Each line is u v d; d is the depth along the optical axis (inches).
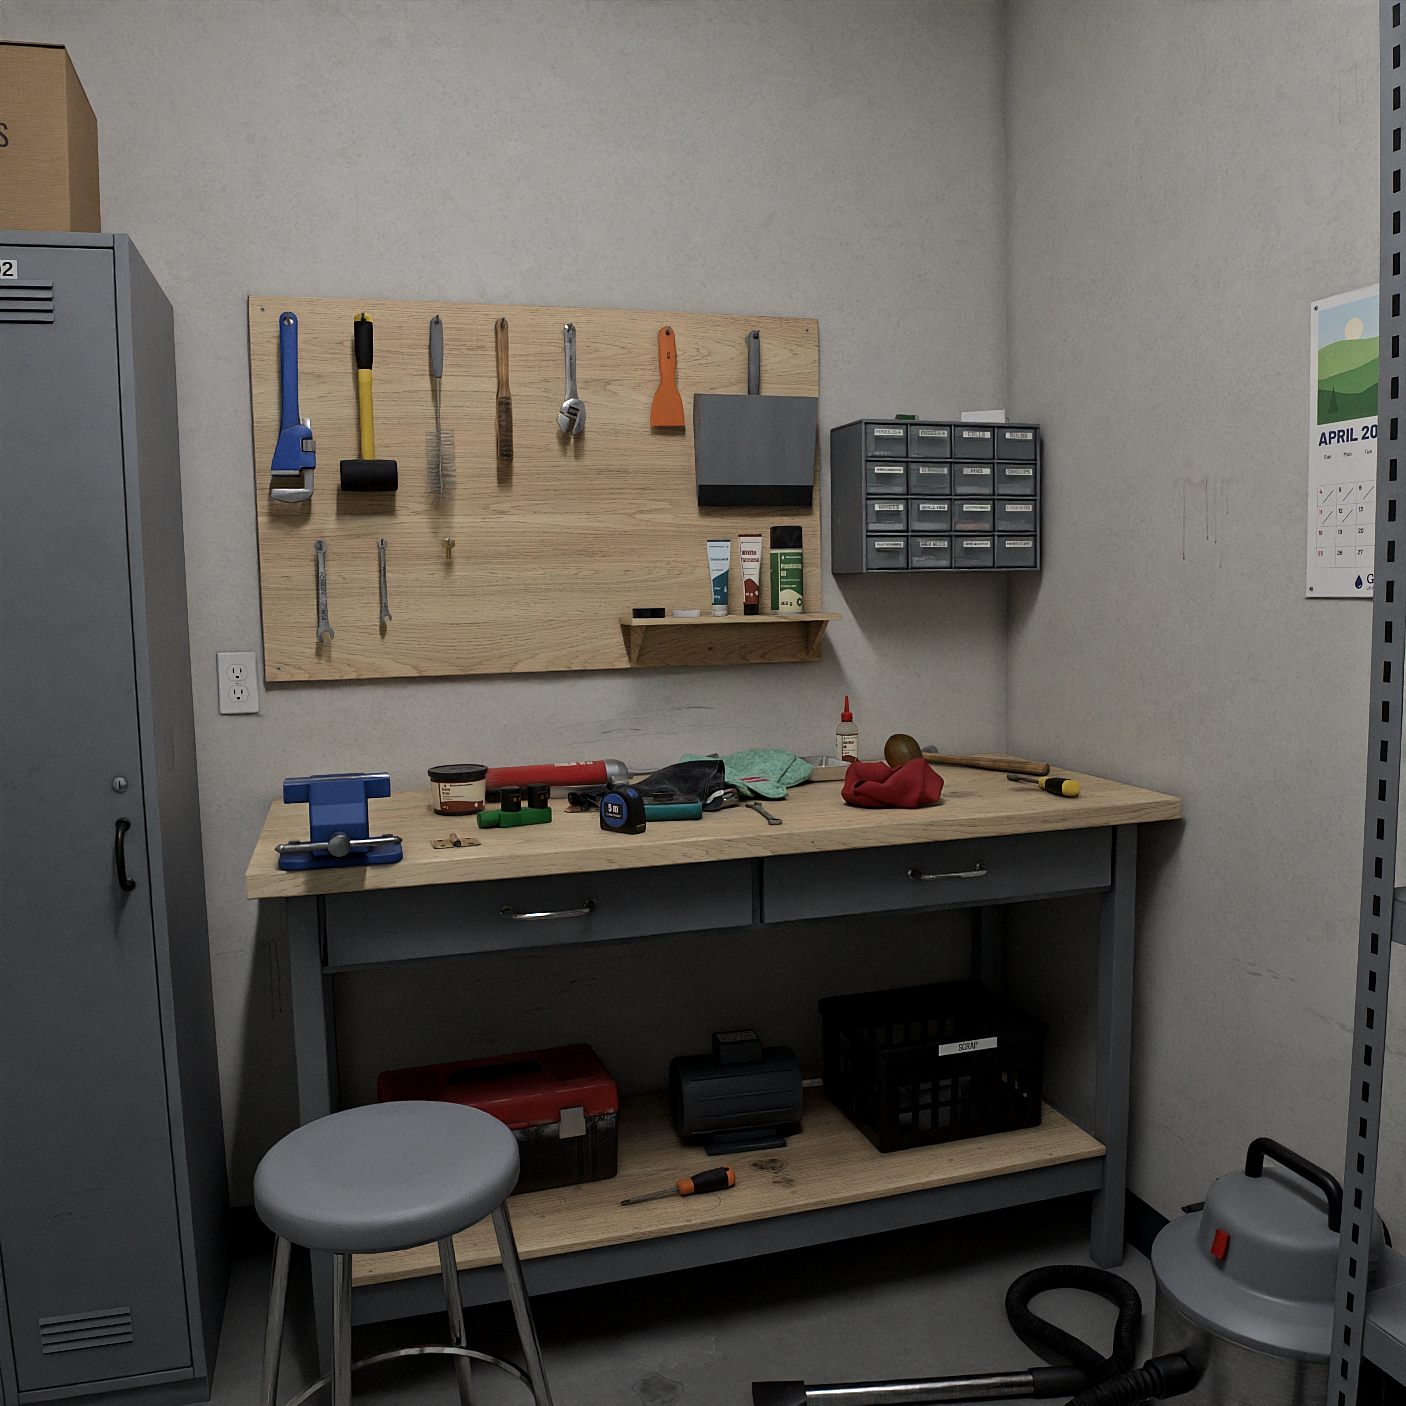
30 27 77.18
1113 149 84.51
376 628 86.69
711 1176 78.80
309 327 83.45
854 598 98.04
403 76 84.34
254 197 82.30
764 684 96.48
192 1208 70.67
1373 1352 44.68
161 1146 69.39
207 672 84.36
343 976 89.03
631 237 90.12
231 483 83.66
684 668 94.45
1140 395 83.35
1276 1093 73.34
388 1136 57.72
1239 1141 76.72
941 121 96.43
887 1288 83.36
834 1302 81.85
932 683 100.78
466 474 87.51
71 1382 69.03
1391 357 42.18
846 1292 83.01
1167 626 81.86
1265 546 72.46
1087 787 84.73
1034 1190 82.71
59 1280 68.36
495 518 88.40
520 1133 78.28
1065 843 80.18
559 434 89.18
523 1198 78.42
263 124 82.00
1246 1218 57.13
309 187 83.27
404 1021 90.65
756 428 91.42
